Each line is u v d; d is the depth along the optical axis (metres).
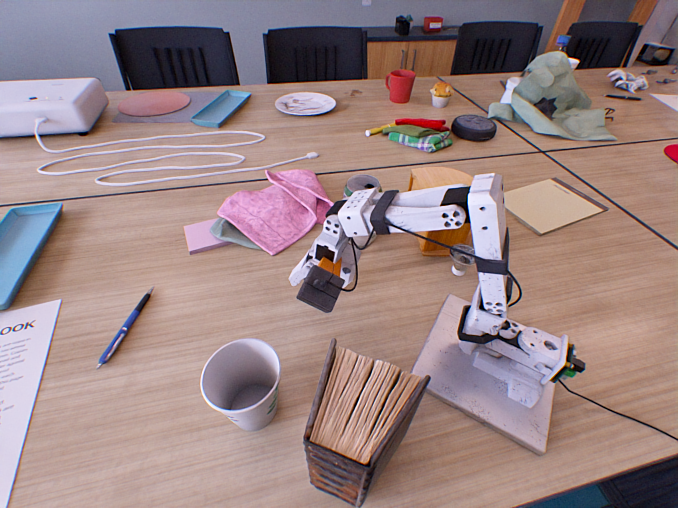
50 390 0.415
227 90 1.146
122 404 0.405
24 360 0.442
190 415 0.398
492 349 0.412
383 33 2.425
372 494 0.347
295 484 0.351
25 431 0.380
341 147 0.912
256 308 0.514
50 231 0.615
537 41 1.691
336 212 0.381
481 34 1.674
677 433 0.399
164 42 1.381
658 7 2.884
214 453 0.370
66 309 0.503
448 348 0.459
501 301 0.345
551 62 1.032
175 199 0.715
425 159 0.876
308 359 0.455
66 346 0.459
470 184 0.606
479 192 0.293
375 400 0.273
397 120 0.960
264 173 0.802
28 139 0.894
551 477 0.363
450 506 0.342
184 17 2.294
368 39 2.336
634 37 1.778
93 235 0.625
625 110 1.177
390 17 2.587
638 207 0.742
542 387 0.407
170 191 0.736
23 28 2.142
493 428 0.393
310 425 0.255
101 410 0.400
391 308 0.521
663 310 0.534
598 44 1.804
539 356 0.378
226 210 0.661
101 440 0.376
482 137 0.944
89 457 0.364
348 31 1.464
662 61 4.551
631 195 0.777
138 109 1.047
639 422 0.405
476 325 0.381
